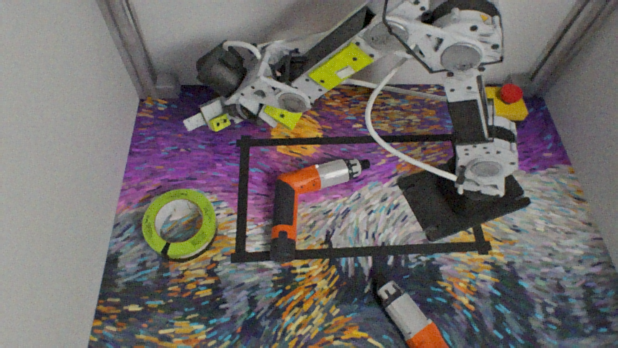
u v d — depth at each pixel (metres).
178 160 0.800
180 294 0.673
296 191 0.736
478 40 0.464
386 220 0.752
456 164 0.723
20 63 0.475
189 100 0.876
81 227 0.614
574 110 0.817
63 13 0.570
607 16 0.732
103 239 0.689
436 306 0.677
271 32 0.786
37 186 0.505
